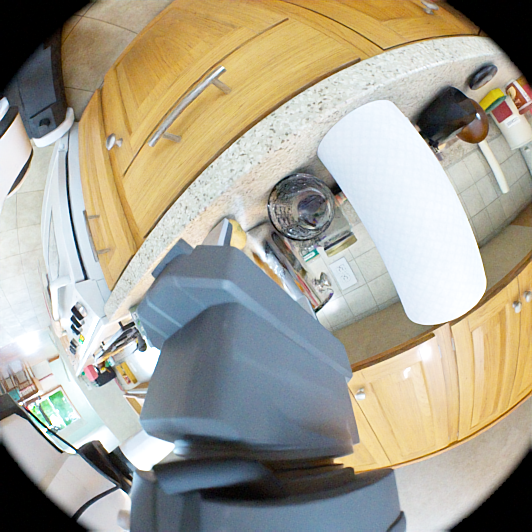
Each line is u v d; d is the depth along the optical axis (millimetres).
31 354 1791
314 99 139
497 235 450
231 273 64
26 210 520
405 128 135
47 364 2685
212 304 63
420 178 137
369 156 155
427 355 409
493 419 274
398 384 455
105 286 418
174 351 59
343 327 813
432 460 488
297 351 72
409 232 158
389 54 93
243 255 78
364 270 736
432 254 149
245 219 324
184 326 68
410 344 444
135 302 384
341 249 379
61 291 483
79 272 365
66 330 640
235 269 67
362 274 742
